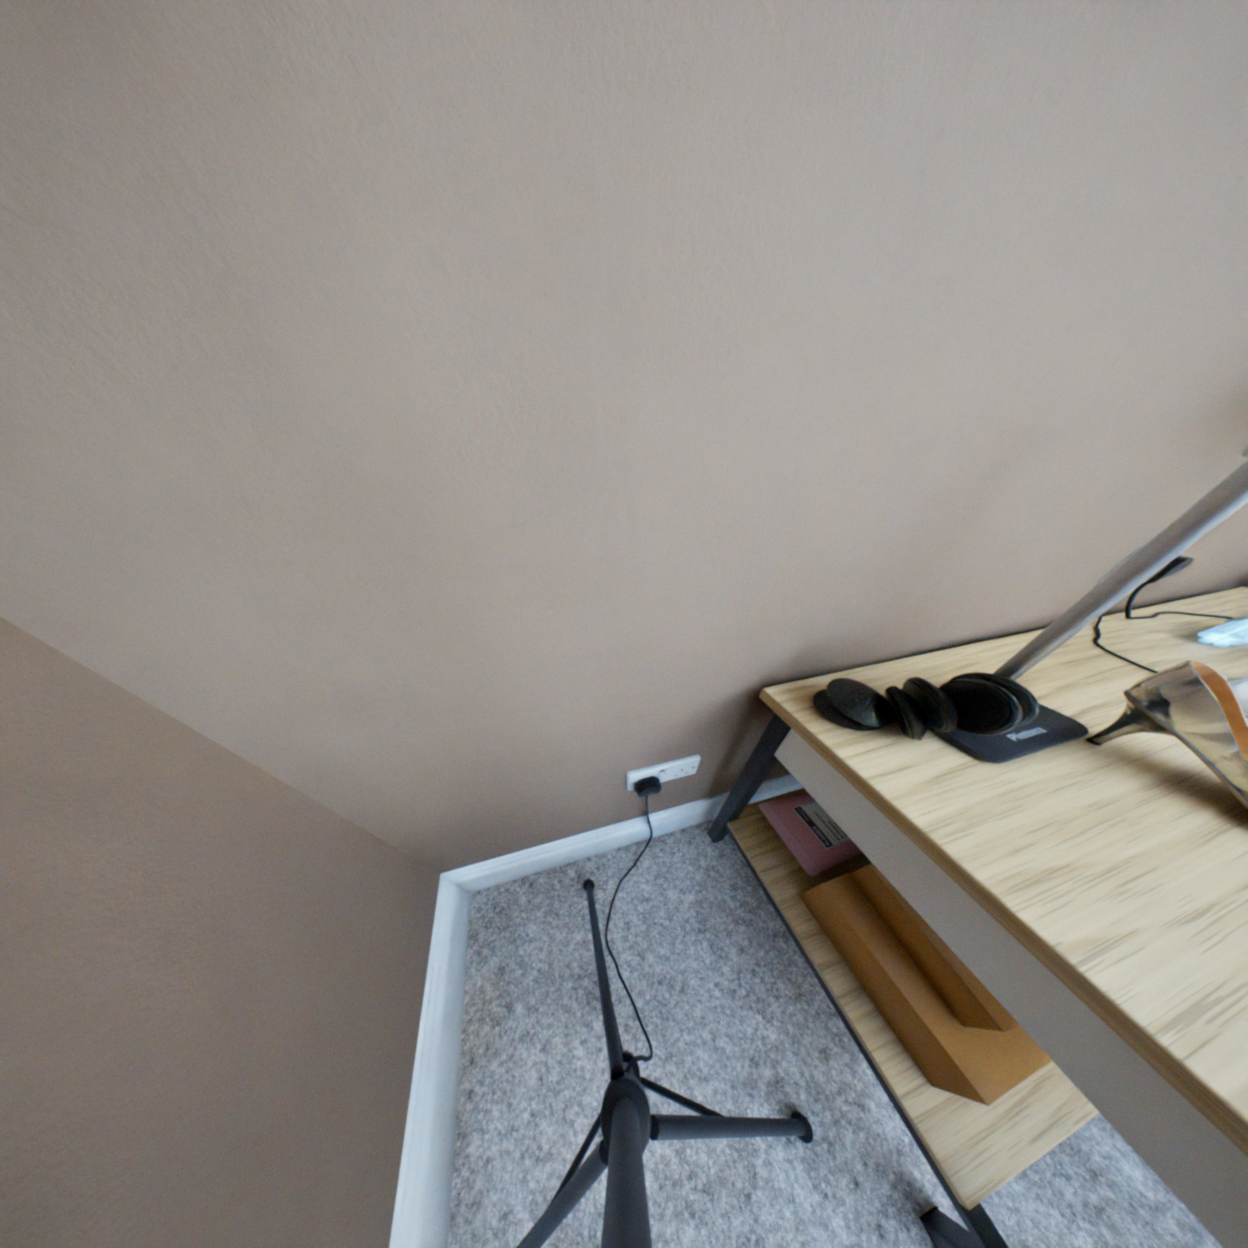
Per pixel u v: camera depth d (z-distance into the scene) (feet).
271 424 0.570
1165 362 0.986
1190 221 0.744
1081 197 0.661
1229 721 1.022
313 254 0.467
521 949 2.188
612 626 1.106
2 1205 0.516
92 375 0.486
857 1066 1.752
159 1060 0.720
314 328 0.512
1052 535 1.445
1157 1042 0.616
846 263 0.632
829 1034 1.848
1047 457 1.120
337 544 0.722
